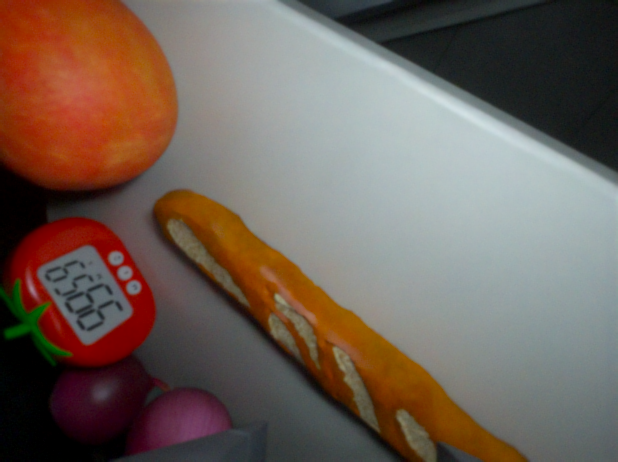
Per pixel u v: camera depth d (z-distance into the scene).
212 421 0.250
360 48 0.127
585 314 0.127
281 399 0.243
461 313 0.150
